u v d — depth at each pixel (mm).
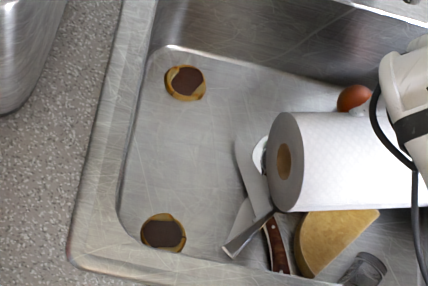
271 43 1084
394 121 667
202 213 1009
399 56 692
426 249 1054
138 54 886
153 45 1079
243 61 1123
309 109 1119
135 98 863
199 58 1111
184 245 983
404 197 979
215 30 1074
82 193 797
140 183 1007
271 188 1015
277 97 1114
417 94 660
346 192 946
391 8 1011
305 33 1057
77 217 784
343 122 957
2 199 777
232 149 1061
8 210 774
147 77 1077
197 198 1017
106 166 818
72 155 816
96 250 776
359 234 1019
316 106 1124
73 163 813
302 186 923
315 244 998
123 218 980
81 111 841
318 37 1061
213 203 1019
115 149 829
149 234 972
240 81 1111
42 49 784
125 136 838
